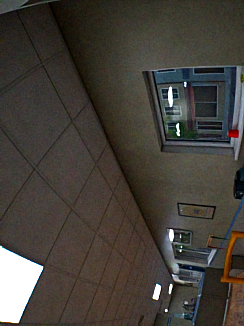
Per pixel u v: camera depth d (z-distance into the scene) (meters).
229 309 4.277
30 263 1.224
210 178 2.232
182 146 2.130
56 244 1.527
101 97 1.813
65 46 1.428
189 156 2.066
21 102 1.131
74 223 1.770
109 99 1.804
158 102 1.812
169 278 9.369
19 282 1.104
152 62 1.373
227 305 4.662
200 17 0.980
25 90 1.145
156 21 1.100
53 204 1.498
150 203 3.231
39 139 1.324
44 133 1.366
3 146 1.039
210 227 3.287
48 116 1.386
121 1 1.038
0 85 0.955
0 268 0.973
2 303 0.932
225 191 2.328
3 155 1.044
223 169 2.036
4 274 0.995
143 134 2.037
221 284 5.219
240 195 1.750
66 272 1.632
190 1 0.914
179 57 1.269
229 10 0.868
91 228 2.057
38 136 1.312
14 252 1.095
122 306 3.078
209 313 4.669
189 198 2.729
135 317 3.972
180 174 2.363
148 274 4.713
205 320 4.545
